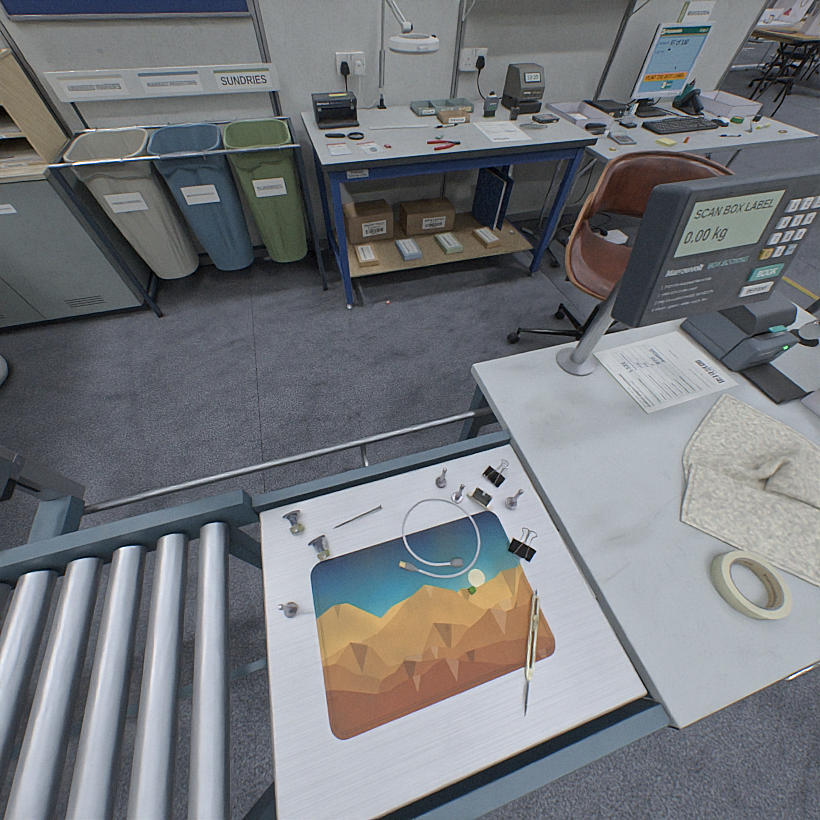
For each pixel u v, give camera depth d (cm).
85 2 137.4
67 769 93.4
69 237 162.6
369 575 58.5
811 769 95.7
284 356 185.6
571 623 55.0
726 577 57.1
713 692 50.3
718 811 90.8
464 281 228.7
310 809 42.8
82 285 181.1
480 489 64.9
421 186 234.9
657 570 59.9
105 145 165.8
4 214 149.1
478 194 231.2
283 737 46.6
